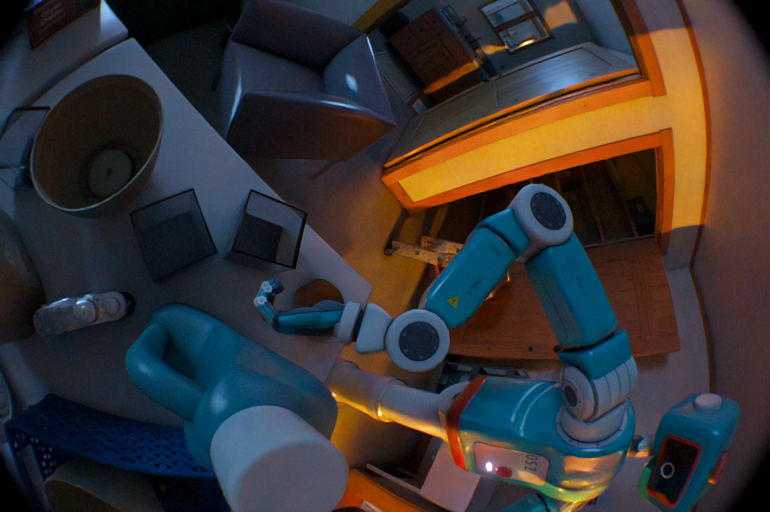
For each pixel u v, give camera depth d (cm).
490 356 169.4
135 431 13.3
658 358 96.2
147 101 15.6
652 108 64.9
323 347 37.1
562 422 21.7
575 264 22.2
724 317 48.7
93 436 7.6
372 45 227.4
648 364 100.7
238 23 67.0
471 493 88.6
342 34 92.9
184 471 11.7
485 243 23.9
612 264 142.4
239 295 29.5
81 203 13.5
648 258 118.9
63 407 7.1
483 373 182.7
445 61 235.9
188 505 14.4
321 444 7.3
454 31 199.5
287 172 141.0
